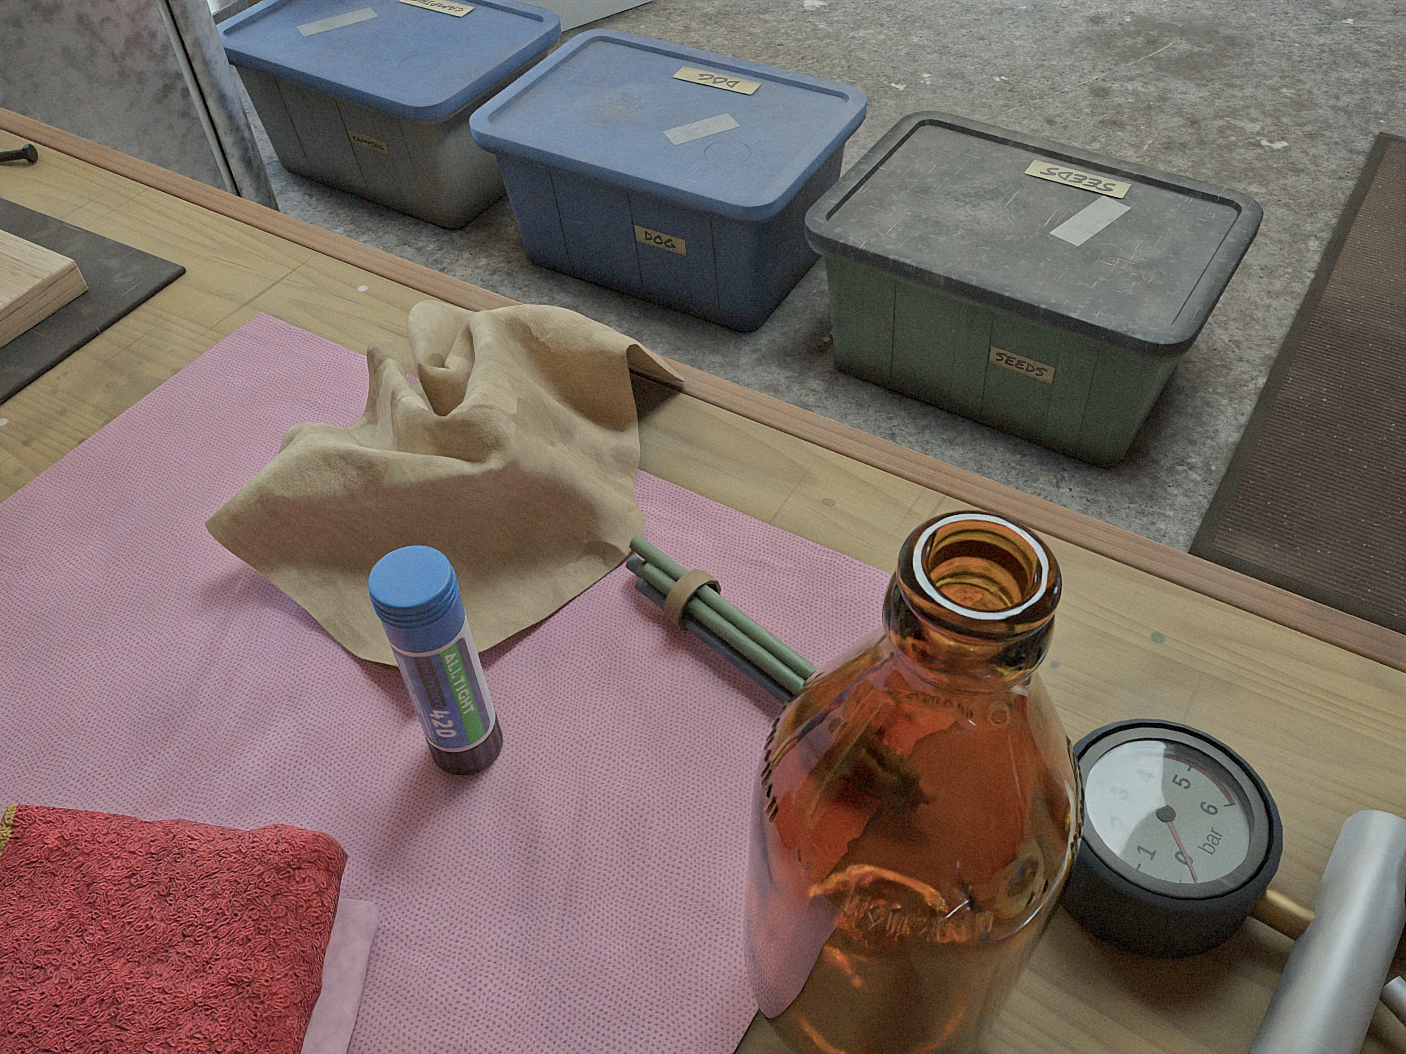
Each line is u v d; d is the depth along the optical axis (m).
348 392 0.565
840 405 1.886
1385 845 0.368
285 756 0.431
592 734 0.433
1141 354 1.548
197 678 0.456
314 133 2.264
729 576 0.480
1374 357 1.908
